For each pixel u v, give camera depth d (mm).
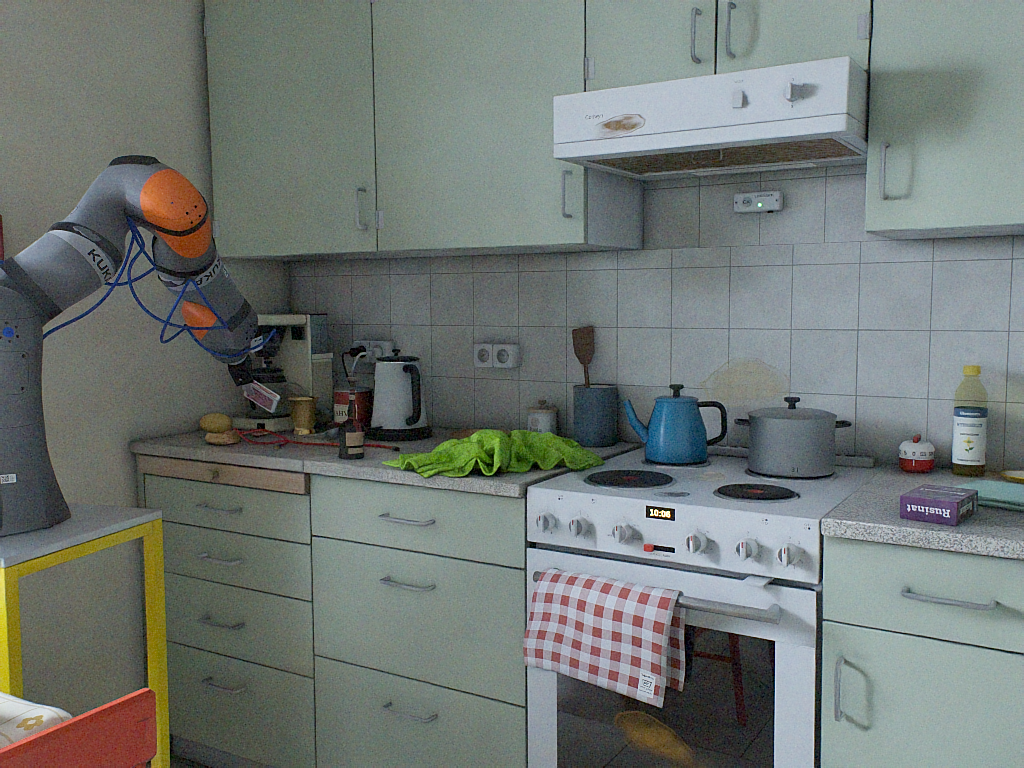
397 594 2161
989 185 1722
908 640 1598
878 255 2132
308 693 2332
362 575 2211
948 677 1571
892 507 1714
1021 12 1677
